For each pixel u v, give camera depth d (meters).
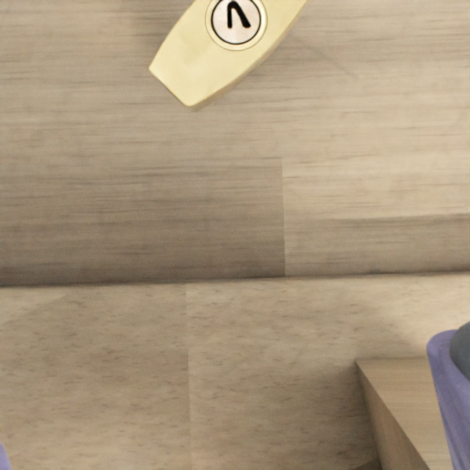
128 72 0.344
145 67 0.344
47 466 0.337
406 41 0.344
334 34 0.344
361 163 0.346
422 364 0.324
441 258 0.347
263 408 0.336
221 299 0.335
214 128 0.345
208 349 0.335
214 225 0.346
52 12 0.343
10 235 0.346
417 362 0.328
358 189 0.346
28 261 0.346
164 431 0.336
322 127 0.345
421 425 0.249
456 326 0.336
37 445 0.336
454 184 0.346
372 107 0.345
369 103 0.345
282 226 0.346
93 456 0.336
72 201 0.346
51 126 0.345
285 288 0.335
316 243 0.347
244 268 0.347
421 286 0.335
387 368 0.319
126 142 0.345
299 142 0.345
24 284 0.346
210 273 0.347
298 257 0.347
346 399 0.336
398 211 0.346
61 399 0.336
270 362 0.336
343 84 0.345
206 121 0.345
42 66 0.344
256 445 0.337
